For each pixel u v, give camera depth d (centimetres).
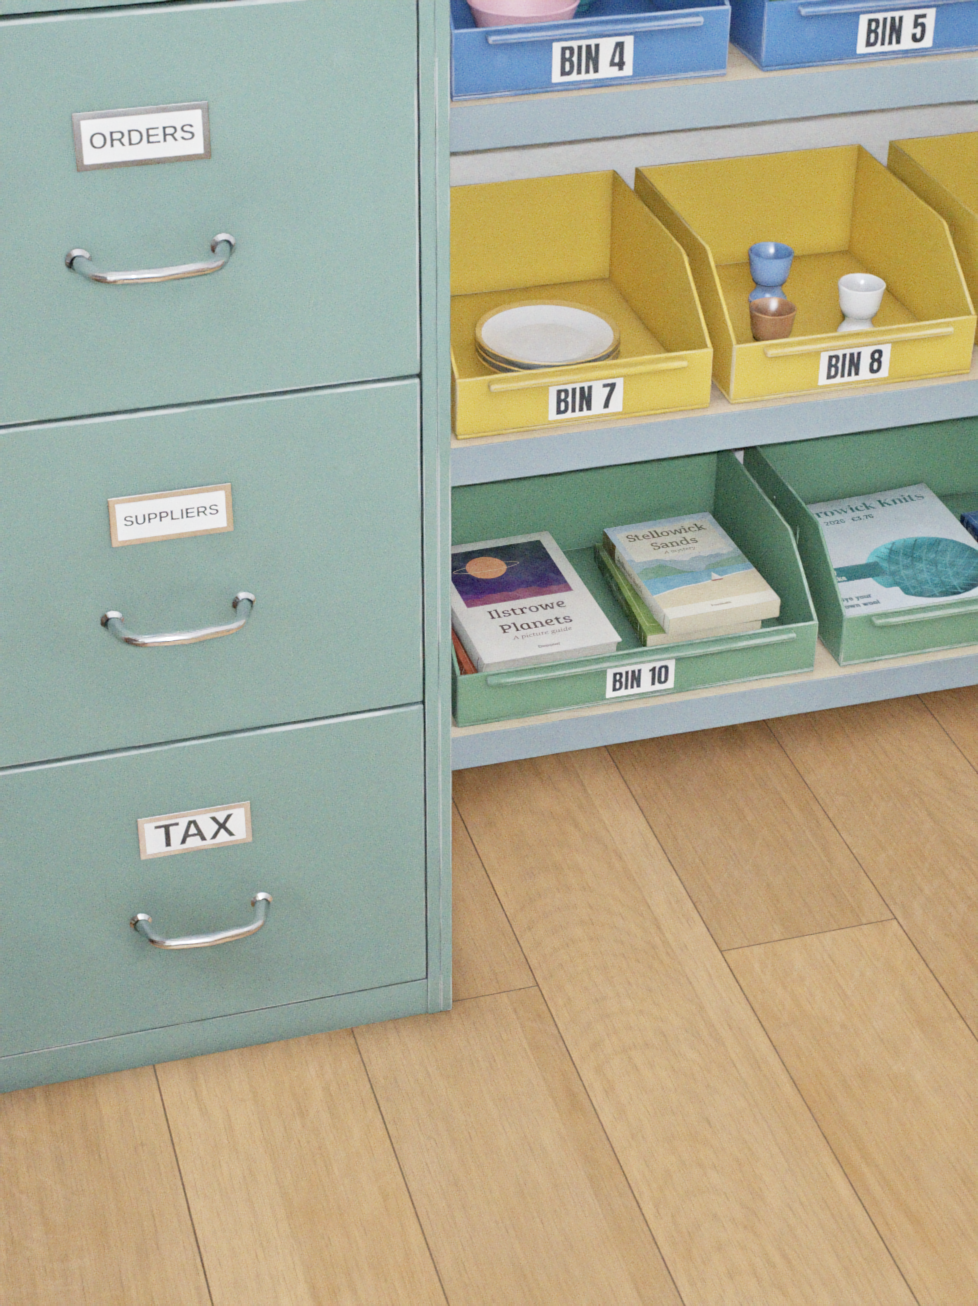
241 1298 201.0
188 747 205.8
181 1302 200.6
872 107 222.4
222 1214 208.9
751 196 260.8
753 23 219.4
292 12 173.7
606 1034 228.5
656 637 256.3
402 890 221.1
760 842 253.5
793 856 251.5
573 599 261.1
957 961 237.7
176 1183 211.9
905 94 222.6
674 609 256.2
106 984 217.2
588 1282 202.8
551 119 213.9
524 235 255.6
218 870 213.8
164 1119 218.6
